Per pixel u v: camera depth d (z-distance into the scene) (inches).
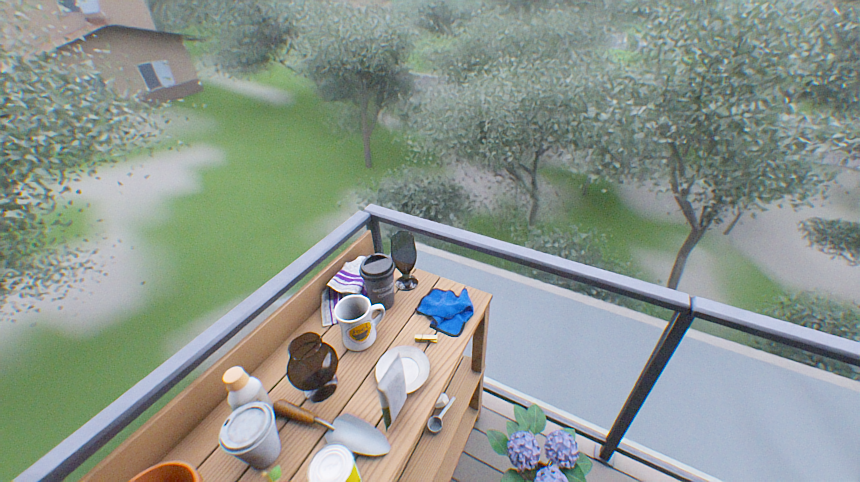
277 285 35.65
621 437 48.40
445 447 41.72
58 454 23.27
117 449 25.11
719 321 32.55
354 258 44.35
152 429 26.71
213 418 30.68
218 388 31.09
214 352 30.61
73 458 23.27
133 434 25.92
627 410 44.98
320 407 31.38
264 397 29.23
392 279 38.39
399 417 30.64
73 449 23.50
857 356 28.94
